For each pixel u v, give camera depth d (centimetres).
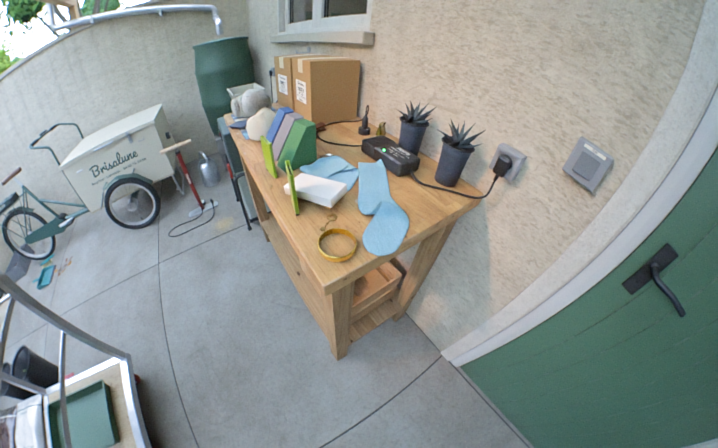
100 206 113.8
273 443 70.6
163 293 111.6
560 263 43.5
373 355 105.3
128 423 46.0
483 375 86.9
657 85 13.8
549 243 45.4
